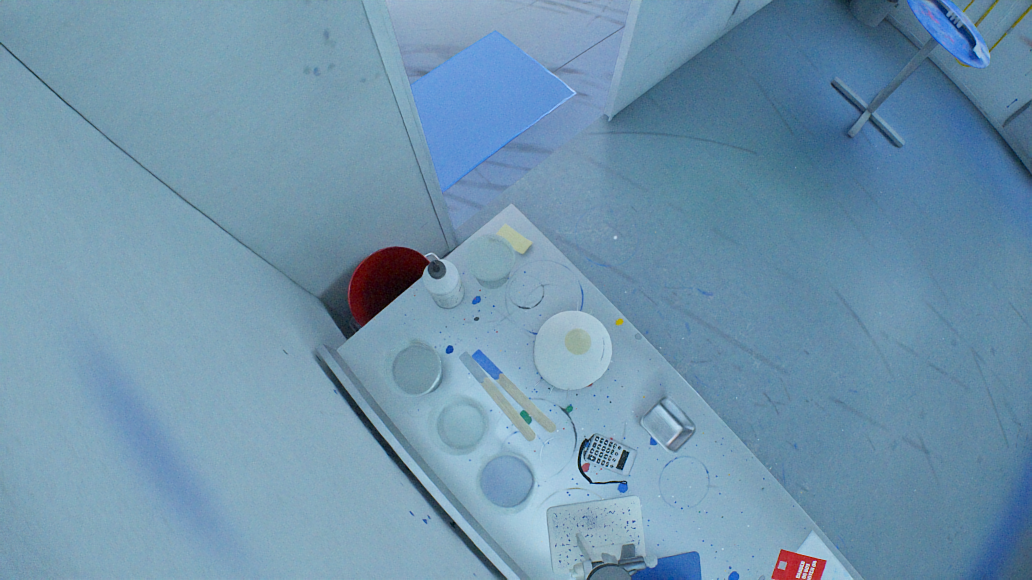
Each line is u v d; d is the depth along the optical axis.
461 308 1.009
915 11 1.458
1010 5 1.615
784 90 2.256
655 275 1.965
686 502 0.884
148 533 0.219
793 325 1.890
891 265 1.960
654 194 2.073
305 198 1.094
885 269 1.955
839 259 1.973
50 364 0.229
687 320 1.908
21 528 0.137
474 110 2.212
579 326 0.847
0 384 0.176
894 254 1.977
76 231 0.358
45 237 0.299
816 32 2.404
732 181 2.091
